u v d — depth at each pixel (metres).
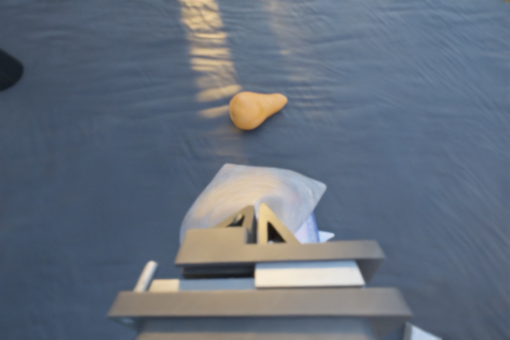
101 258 0.276
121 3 0.426
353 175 0.330
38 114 0.338
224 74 0.381
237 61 0.392
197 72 0.380
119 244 0.282
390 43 0.426
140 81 0.368
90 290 0.263
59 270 0.269
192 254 0.076
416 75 0.402
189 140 0.336
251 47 0.405
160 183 0.311
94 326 0.252
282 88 0.377
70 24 0.402
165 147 0.330
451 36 0.441
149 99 0.357
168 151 0.328
